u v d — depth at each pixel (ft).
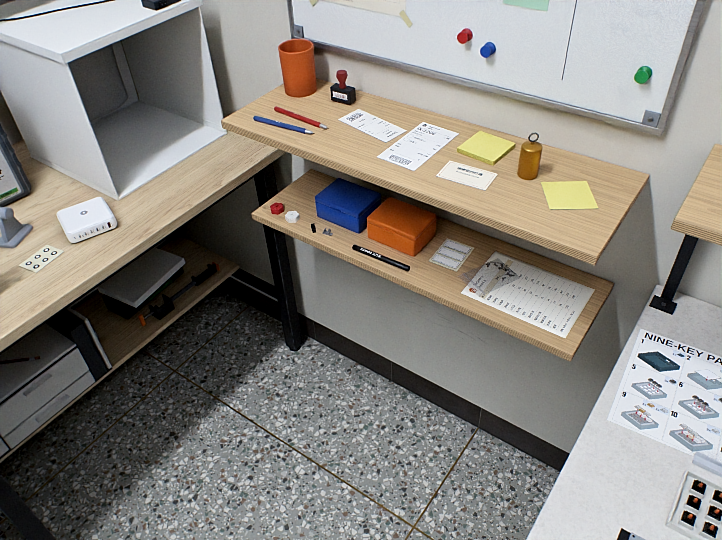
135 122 5.283
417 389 6.025
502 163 3.486
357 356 6.344
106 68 5.074
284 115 4.010
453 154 3.577
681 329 3.418
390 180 3.406
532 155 3.245
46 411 4.911
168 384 6.314
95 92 5.071
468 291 3.893
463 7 3.392
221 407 6.076
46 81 4.040
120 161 4.822
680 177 3.266
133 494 5.429
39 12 4.236
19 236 4.144
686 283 3.609
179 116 5.331
